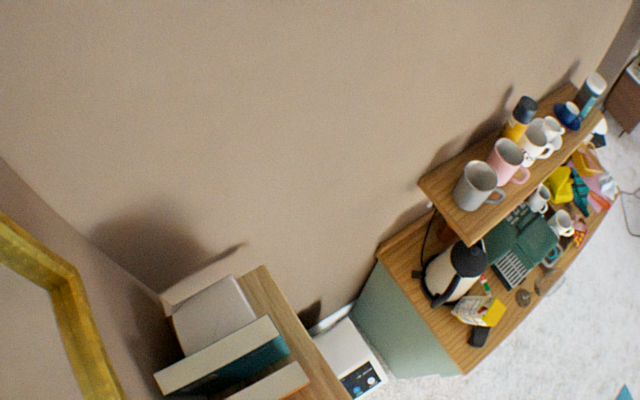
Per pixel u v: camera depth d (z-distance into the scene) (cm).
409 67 44.7
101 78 22.9
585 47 86.6
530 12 49.3
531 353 177.2
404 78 46.3
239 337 31.8
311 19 30.1
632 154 253.8
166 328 48.9
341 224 77.7
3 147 20.7
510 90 73.9
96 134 26.5
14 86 18.1
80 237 33.5
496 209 79.1
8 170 21.8
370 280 137.3
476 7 40.8
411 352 134.1
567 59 83.6
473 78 57.9
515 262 111.8
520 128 74.1
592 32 79.5
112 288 35.9
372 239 102.8
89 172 29.0
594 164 129.2
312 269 92.5
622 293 188.7
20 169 23.4
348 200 69.2
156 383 32.1
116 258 41.5
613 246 207.8
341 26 32.7
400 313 124.7
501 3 42.8
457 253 92.9
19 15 14.7
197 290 63.1
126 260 43.1
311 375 47.7
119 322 32.5
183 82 28.2
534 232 92.0
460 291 98.3
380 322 152.7
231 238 54.9
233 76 30.8
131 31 21.5
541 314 188.6
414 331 120.3
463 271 90.6
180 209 41.9
